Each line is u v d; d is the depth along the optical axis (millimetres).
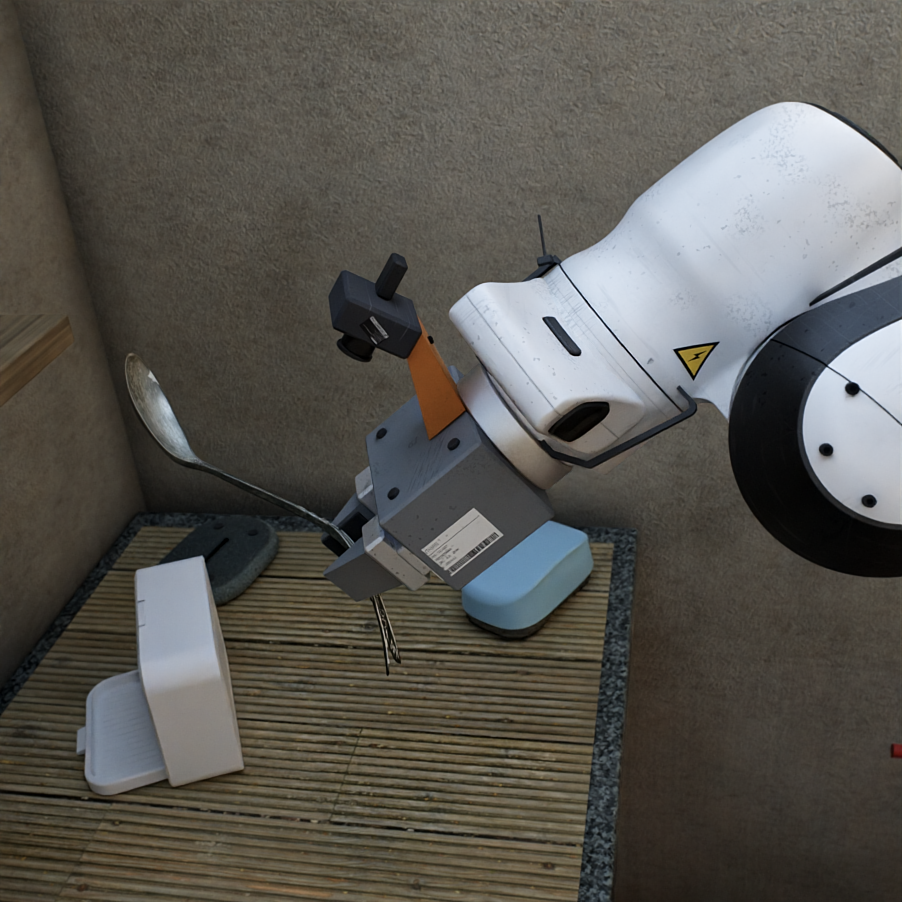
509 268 975
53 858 769
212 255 1023
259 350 1065
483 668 902
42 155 986
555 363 430
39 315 633
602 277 468
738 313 455
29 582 979
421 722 854
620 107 888
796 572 1078
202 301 1049
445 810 776
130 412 1131
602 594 973
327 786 805
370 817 776
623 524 1088
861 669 1122
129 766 833
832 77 847
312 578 1031
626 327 459
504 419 484
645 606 1133
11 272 944
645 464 1049
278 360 1067
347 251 996
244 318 1050
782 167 443
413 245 981
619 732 829
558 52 876
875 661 1114
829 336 373
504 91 899
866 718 1152
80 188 1014
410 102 917
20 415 960
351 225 982
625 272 465
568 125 903
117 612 1011
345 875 735
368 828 768
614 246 476
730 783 1234
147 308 1065
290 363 1066
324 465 1119
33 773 842
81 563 1064
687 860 1309
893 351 363
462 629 947
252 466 1136
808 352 374
